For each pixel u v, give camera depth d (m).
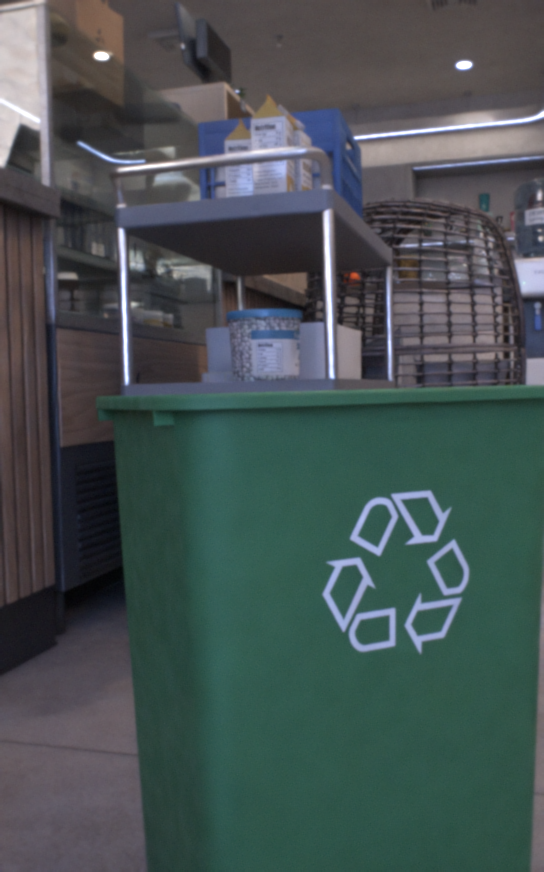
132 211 1.626
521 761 0.782
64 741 1.202
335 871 0.698
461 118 6.534
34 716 1.300
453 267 6.727
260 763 0.661
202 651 0.647
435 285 3.097
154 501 0.717
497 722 0.765
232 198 1.570
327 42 5.540
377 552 0.695
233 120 1.898
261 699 0.657
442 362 2.363
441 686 0.734
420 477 0.710
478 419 0.733
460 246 6.592
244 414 0.635
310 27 5.302
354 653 0.692
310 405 0.642
